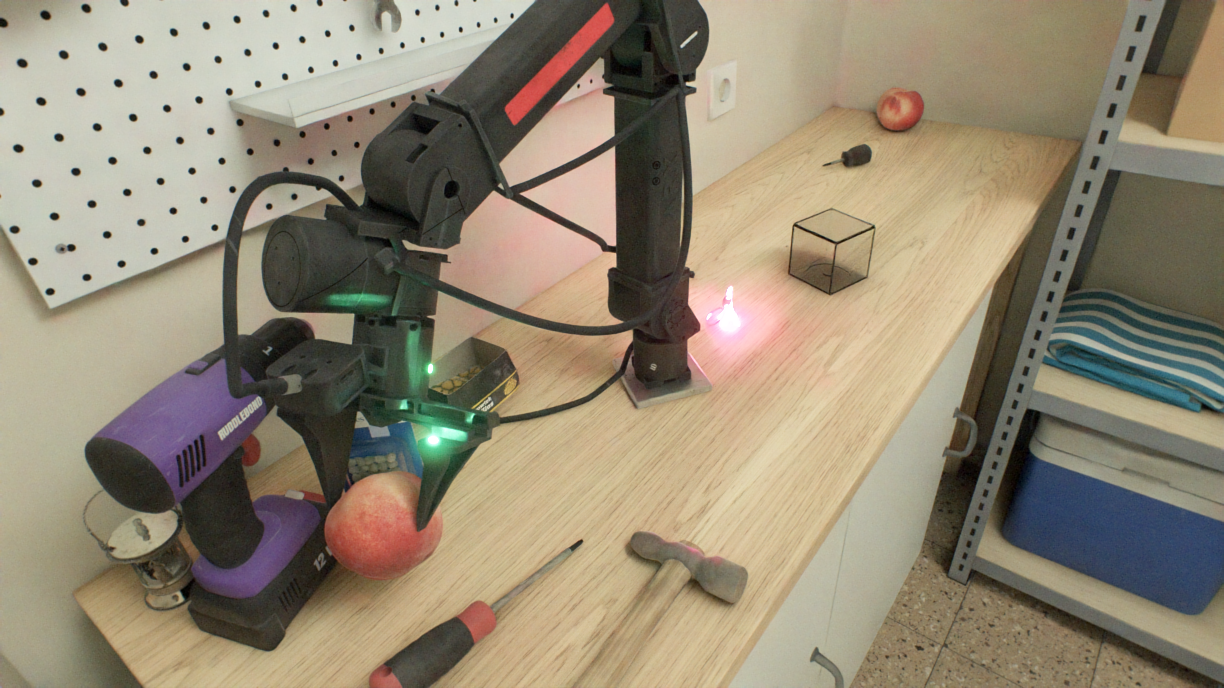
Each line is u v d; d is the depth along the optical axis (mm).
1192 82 979
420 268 505
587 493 692
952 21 1435
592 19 538
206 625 580
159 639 586
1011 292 1547
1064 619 1499
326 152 676
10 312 537
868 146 1320
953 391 1200
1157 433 1178
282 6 604
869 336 881
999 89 1440
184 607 611
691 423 767
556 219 592
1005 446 1357
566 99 911
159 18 537
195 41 561
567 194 1002
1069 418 1257
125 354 610
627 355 829
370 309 493
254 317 692
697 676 534
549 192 971
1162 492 1288
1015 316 1636
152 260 585
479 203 516
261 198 640
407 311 504
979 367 1664
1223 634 1347
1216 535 1270
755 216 1179
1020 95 1423
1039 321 1208
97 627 602
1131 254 1433
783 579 599
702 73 1176
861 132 1480
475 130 496
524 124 525
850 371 826
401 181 473
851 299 953
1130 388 1247
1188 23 1219
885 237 1092
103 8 508
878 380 809
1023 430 1750
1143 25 944
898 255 1044
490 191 520
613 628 571
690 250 1094
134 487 460
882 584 1244
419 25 712
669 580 579
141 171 559
